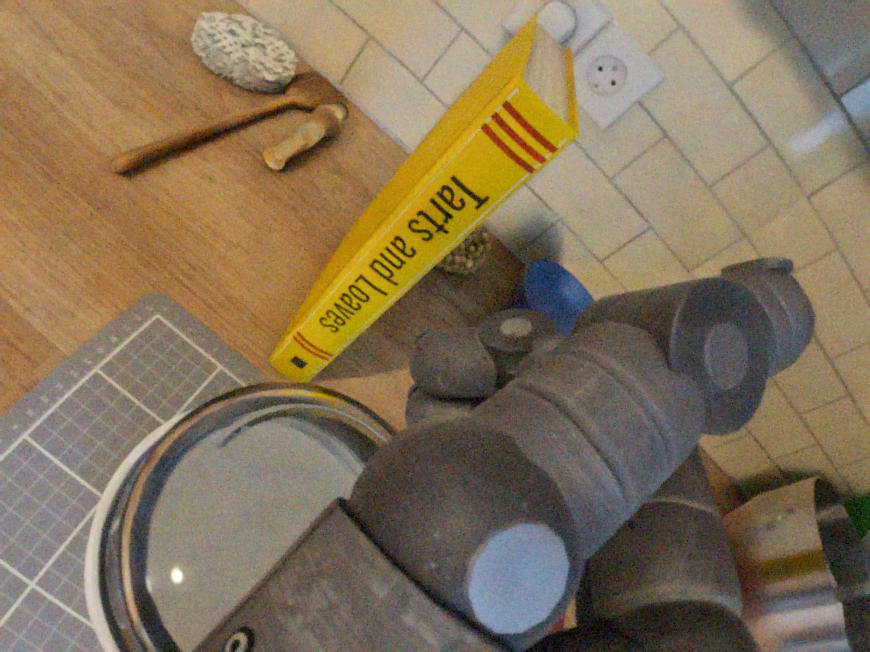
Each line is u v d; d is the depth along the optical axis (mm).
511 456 51
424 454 51
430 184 190
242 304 315
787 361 73
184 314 282
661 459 55
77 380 226
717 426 60
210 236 324
